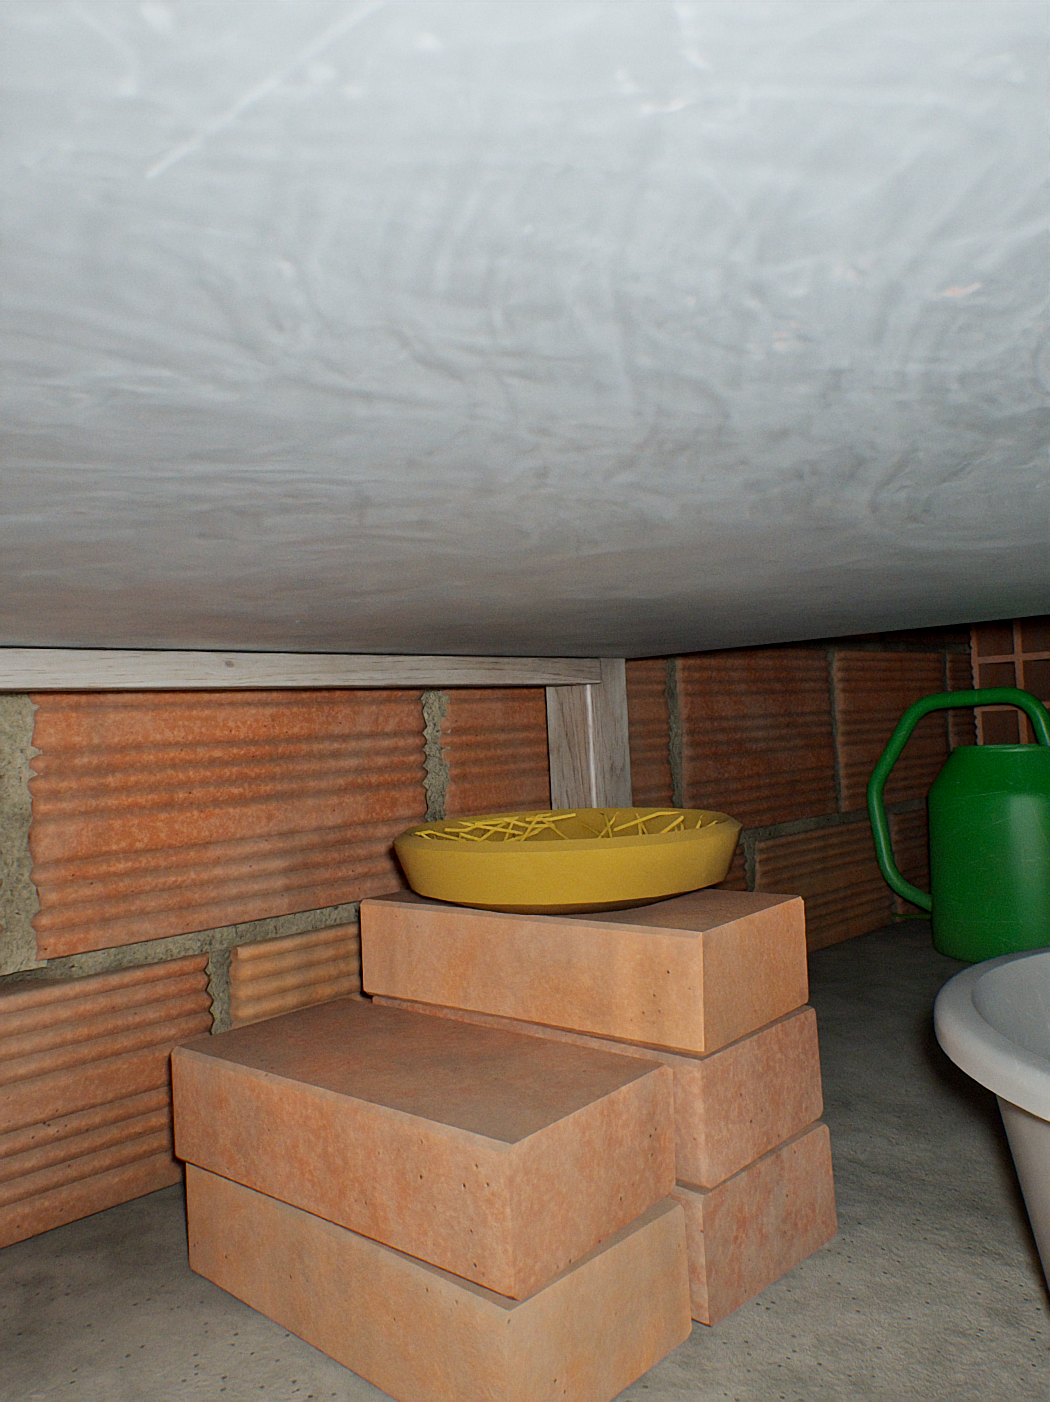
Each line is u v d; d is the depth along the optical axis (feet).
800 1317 1.654
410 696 2.767
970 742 5.219
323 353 0.470
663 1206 1.602
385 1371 1.498
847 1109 2.488
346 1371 1.568
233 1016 2.383
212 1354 1.632
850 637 4.438
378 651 2.180
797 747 4.105
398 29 0.259
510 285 0.408
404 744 2.736
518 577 1.199
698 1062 1.659
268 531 0.865
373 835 2.651
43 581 1.071
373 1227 1.527
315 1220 1.623
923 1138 2.309
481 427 0.596
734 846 1.969
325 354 0.472
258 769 2.430
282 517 0.813
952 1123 2.385
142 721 2.245
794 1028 1.874
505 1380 1.336
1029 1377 1.497
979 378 0.556
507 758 3.008
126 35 0.258
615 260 0.391
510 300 0.422
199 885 2.323
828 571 1.282
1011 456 0.735
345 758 2.606
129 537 0.865
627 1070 1.626
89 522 0.801
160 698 2.276
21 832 2.089
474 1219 1.395
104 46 0.262
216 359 0.472
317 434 0.595
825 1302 1.692
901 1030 3.071
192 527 0.836
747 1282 1.699
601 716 2.781
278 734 2.471
